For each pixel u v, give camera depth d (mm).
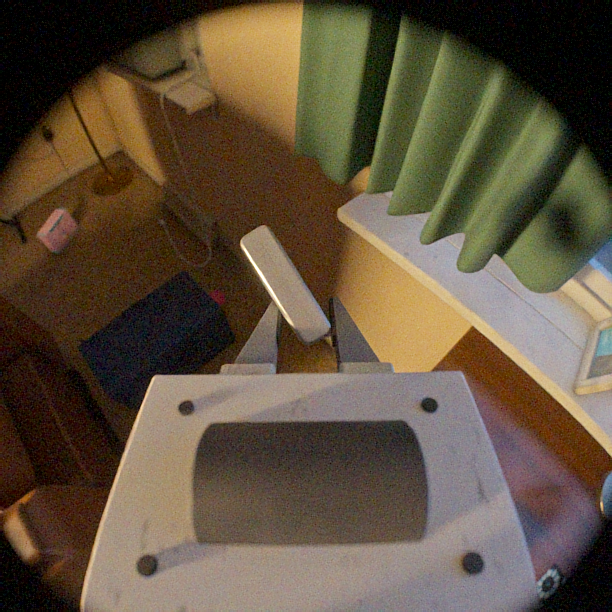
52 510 494
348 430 87
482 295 488
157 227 1519
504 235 362
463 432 100
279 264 161
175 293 1060
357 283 847
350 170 469
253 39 528
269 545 78
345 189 648
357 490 75
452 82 280
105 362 950
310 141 487
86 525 543
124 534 80
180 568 75
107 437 1045
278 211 917
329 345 1265
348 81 350
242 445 82
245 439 84
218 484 76
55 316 1298
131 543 78
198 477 77
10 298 1337
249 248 160
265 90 613
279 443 83
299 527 75
